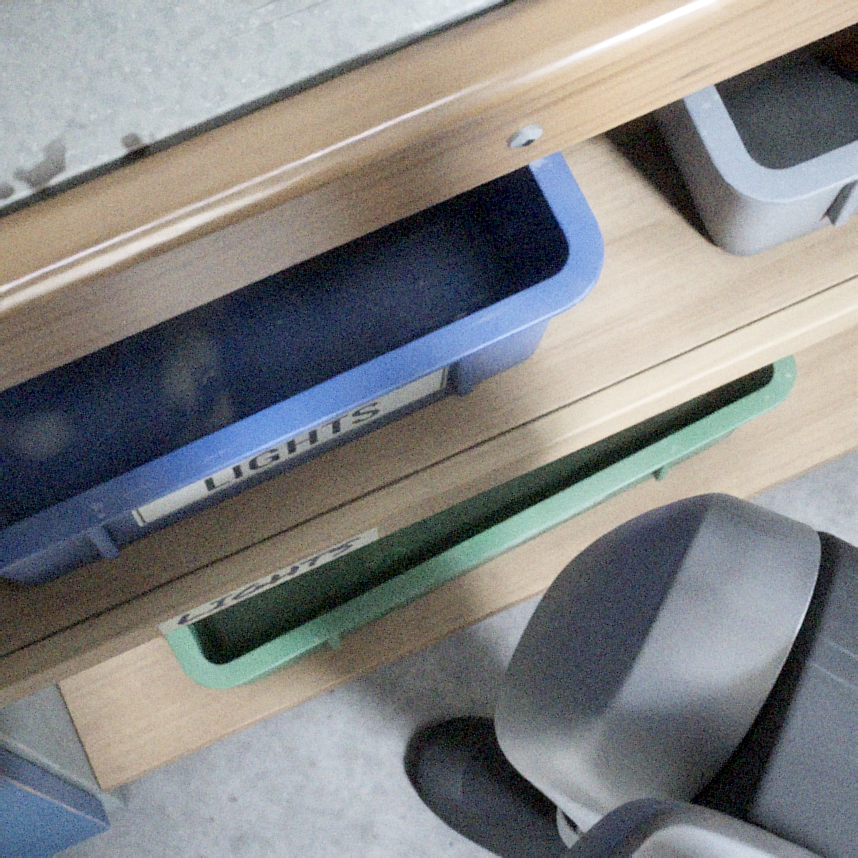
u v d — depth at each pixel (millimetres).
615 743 564
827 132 804
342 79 359
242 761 1241
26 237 351
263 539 767
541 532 1149
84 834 1112
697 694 546
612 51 362
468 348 675
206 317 785
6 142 356
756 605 549
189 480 664
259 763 1241
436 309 785
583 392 780
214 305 786
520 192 718
